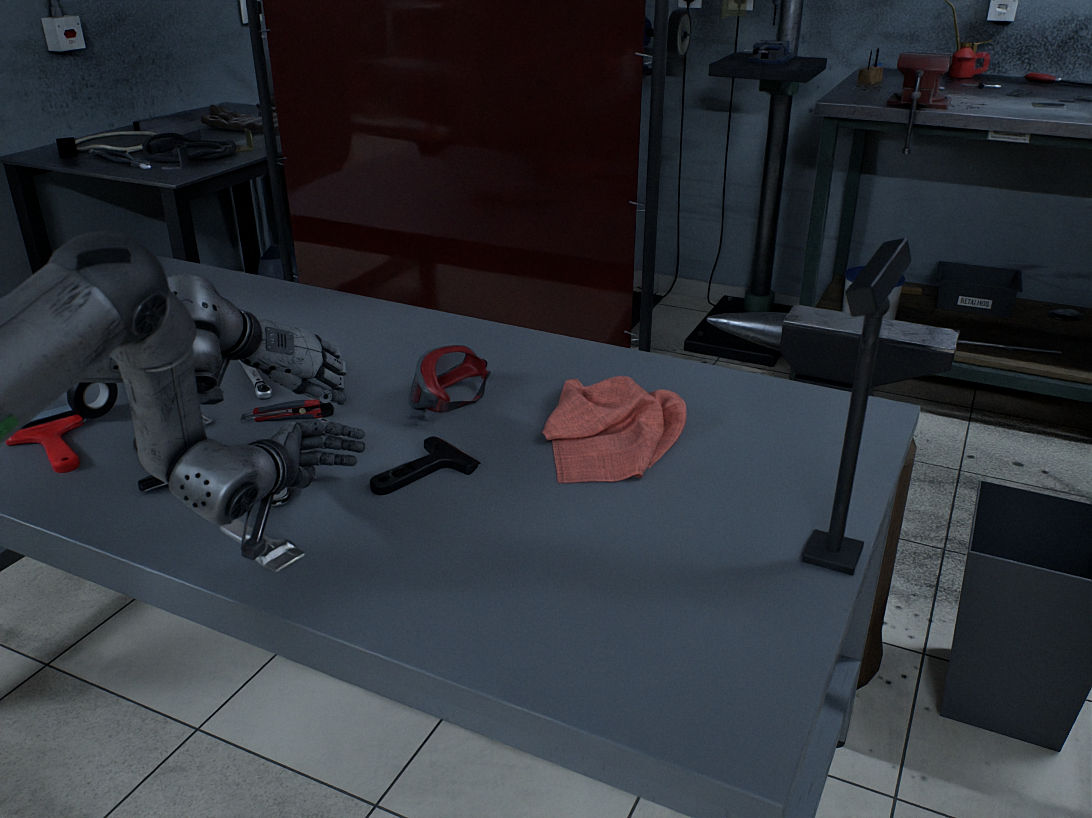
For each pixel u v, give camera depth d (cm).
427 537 118.9
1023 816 166.6
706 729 91.4
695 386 155.5
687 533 119.6
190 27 279.1
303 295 191.3
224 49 292.5
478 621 105.1
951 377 286.3
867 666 193.4
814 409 148.5
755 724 92.0
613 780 93.7
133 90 265.8
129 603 217.5
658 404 140.9
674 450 137.5
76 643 205.8
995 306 311.9
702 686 96.4
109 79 258.2
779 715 93.0
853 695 173.0
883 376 168.9
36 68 238.6
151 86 271.0
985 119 249.2
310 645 105.2
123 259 78.3
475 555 115.7
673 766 87.7
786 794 84.8
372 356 165.9
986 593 169.4
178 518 122.6
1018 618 169.1
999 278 325.5
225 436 141.3
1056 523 183.9
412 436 141.2
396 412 147.8
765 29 329.1
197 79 285.4
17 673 197.6
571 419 142.1
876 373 169.2
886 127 264.5
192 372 96.3
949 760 177.4
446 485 129.4
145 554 115.9
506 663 99.4
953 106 259.7
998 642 173.2
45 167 223.8
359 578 111.8
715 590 109.8
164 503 125.7
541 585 110.6
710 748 89.4
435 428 143.3
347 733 183.3
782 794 84.8
